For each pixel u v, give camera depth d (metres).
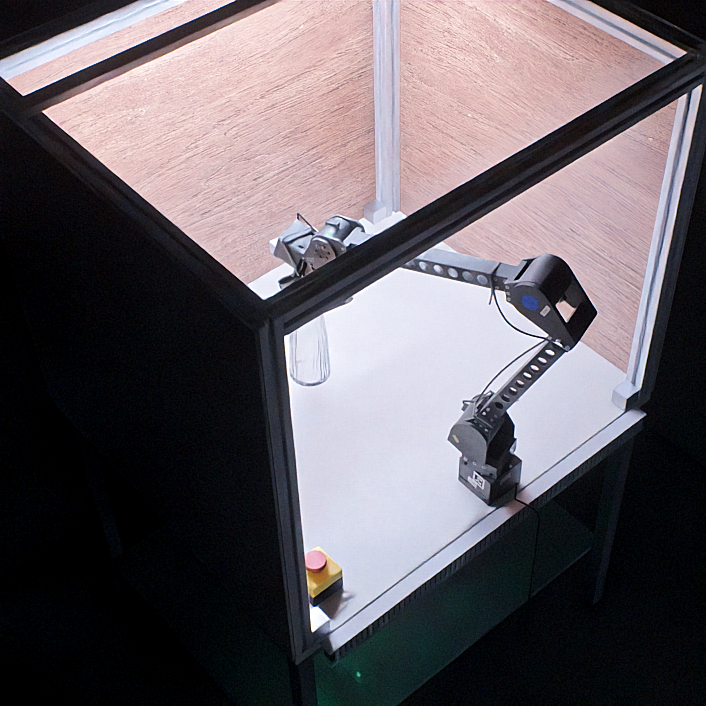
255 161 2.600
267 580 2.042
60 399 2.516
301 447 2.473
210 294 1.634
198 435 1.953
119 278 1.880
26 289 2.311
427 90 2.639
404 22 2.586
